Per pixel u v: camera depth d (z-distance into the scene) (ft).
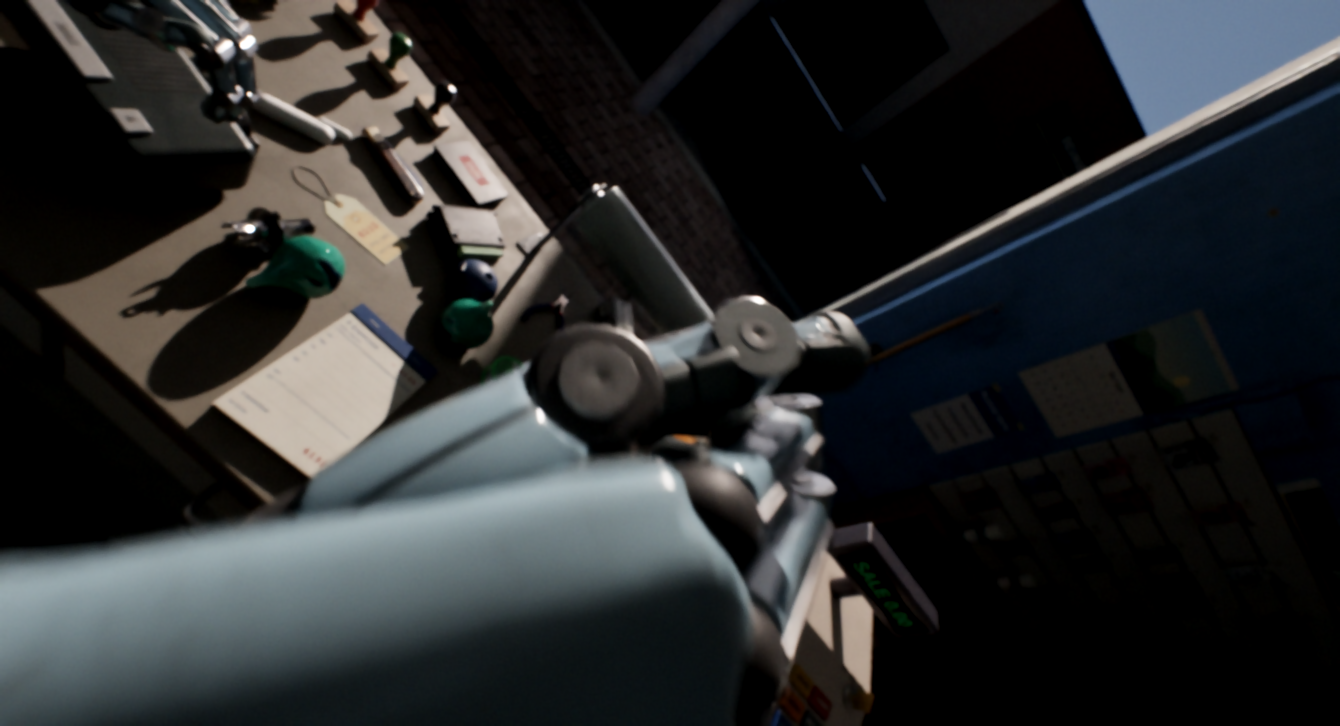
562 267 2.666
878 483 6.933
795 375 0.330
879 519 6.703
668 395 0.286
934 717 8.711
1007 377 5.561
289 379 1.499
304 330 1.618
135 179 1.349
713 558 0.211
